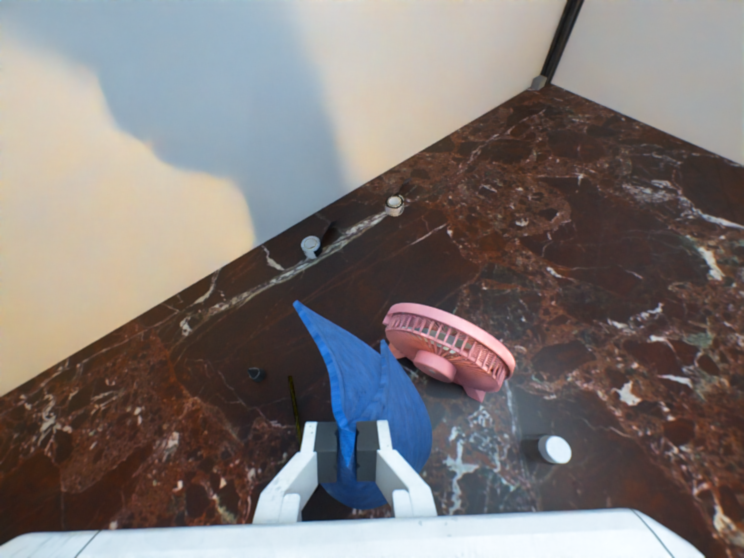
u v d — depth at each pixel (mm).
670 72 672
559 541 81
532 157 751
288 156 594
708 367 471
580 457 434
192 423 527
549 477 426
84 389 585
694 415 442
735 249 563
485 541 81
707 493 397
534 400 478
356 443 133
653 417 447
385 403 189
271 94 495
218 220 605
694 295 529
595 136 760
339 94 564
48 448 536
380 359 267
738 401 443
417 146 796
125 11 342
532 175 720
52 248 469
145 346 617
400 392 251
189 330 623
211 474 482
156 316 651
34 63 331
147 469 498
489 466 442
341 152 664
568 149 749
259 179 593
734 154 659
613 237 608
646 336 505
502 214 673
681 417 442
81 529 467
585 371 490
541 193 689
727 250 564
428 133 785
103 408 561
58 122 374
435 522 86
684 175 664
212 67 425
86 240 489
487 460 446
